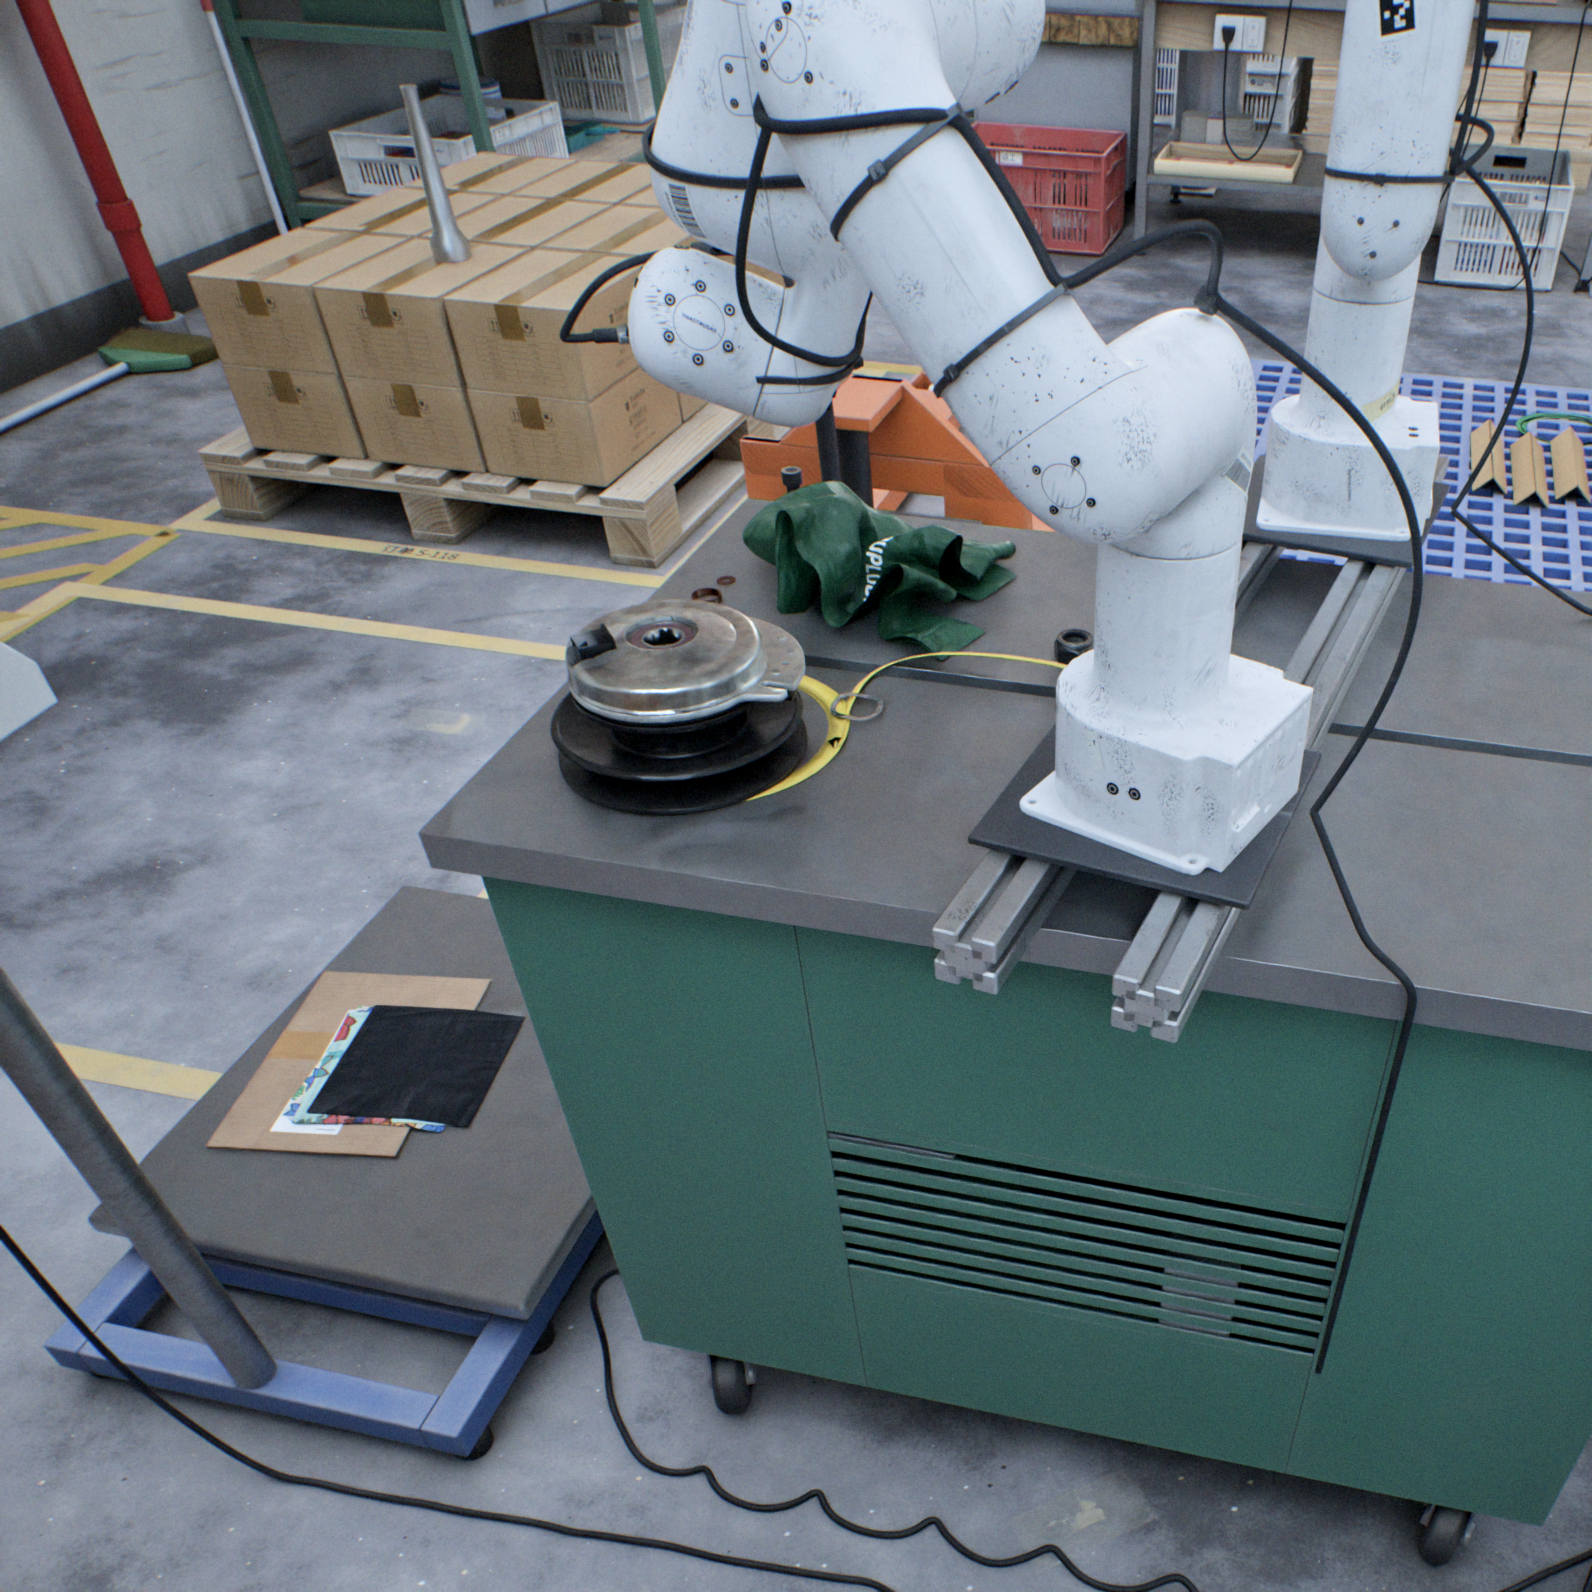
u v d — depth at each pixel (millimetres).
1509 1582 1326
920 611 1155
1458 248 4354
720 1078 1060
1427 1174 963
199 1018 1859
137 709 2423
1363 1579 1326
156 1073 1783
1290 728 828
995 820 862
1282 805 876
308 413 2834
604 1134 1143
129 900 2039
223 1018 1860
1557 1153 923
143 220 3807
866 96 562
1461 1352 1092
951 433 2482
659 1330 1343
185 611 2685
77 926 1994
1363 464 1133
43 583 2759
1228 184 4391
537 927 989
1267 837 854
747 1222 1185
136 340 3709
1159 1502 1379
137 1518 1348
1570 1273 1001
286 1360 1479
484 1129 1556
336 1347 1492
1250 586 1169
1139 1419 1264
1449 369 3829
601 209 3091
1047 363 601
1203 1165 1008
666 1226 1216
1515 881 904
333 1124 1551
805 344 793
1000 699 1059
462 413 2760
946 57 594
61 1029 1839
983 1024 958
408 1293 1412
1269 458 1182
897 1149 1077
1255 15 4093
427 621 2674
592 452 2755
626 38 4815
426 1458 1400
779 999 985
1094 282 4360
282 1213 1464
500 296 2629
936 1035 975
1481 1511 1244
